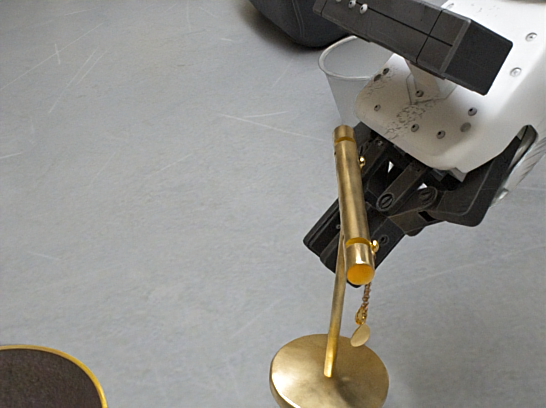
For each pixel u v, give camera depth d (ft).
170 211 2.261
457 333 1.684
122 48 3.274
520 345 1.625
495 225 1.936
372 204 1.474
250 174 2.331
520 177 1.329
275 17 2.907
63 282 2.096
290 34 2.871
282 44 2.999
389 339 1.709
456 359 1.629
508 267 1.812
